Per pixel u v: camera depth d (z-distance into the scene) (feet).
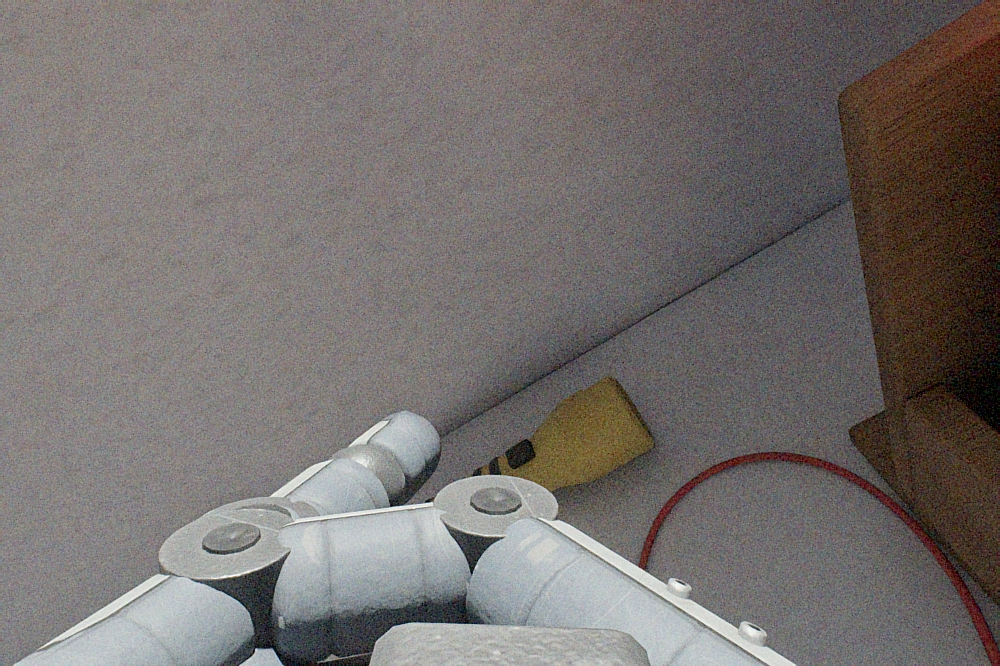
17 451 1.241
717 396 1.227
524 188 1.147
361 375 1.332
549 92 1.048
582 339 1.426
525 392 1.460
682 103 1.121
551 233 1.223
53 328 1.098
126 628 0.221
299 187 1.045
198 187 1.006
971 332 0.688
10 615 1.530
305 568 0.262
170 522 1.469
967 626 0.870
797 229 1.376
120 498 1.384
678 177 1.216
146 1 0.843
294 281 1.152
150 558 1.530
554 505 0.300
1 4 0.819
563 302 1.342
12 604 1.509
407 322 1.273
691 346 1.319
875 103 0.478
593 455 1.149
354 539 0.273
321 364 1.287
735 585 1.024
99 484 1.344
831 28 1.104
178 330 1.158
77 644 0.214
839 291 1.235
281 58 0.920
